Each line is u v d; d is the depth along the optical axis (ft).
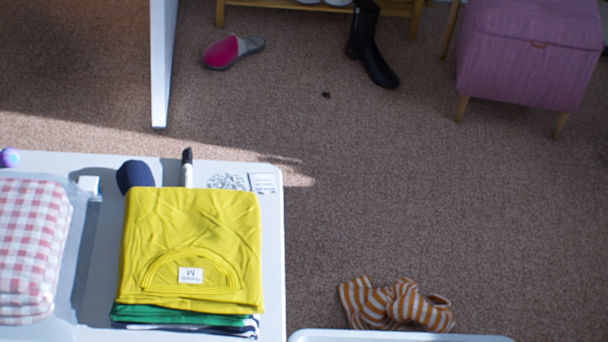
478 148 9.180
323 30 10.457
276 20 10.506
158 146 8.686
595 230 8.475
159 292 4.151
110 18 10.184
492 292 7.767
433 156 9.012
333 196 8.435
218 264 4.318
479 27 8.514
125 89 9.273
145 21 10.212
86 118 8.875
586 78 8.744
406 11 10.289
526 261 8.082
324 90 9.616
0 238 4.197
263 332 4.325
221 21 10.218
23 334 4.166
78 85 9.241
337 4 10.102
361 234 8.112
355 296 7.535
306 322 7.318
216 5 10.607
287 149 8.853
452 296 7.686
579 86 8.815
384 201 8.459
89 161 5.065
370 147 9.009
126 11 10.320
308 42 10.244
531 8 8.480
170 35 9.083
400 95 9.696
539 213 8.565
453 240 8.179
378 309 7.080
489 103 9.764
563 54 8.578
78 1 10.371
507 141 9.315
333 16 10.699
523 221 8.460
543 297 7.786
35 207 4.369
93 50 9.707
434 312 6.967
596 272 8.073
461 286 7.781
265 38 10.212
